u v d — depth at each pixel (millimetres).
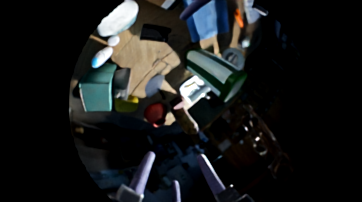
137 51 182
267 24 258
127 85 162
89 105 82
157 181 1295
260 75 1868
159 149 2141
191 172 2714
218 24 229
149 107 383
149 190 883
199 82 499
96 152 423
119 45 126
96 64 62
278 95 1481
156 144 2186
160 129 2401
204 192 1533
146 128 1900
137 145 1399
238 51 333
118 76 144
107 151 621
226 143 1792
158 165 1800
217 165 2956
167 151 2668
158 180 1308
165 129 2611
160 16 128
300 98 772
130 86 254
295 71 832
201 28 221
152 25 134
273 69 1692
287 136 599
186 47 275
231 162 1574
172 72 336
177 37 222
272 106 1523
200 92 578
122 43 129
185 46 269
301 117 522
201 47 310
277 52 1192
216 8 150
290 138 512
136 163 996
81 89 50
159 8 100
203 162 114
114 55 136
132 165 894
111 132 936
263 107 1609
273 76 1662
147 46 191
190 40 257
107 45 95
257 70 1964
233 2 114
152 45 198
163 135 2896
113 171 535
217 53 390
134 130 1638
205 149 4766
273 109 1489
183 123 459
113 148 1044
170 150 2959
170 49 248
